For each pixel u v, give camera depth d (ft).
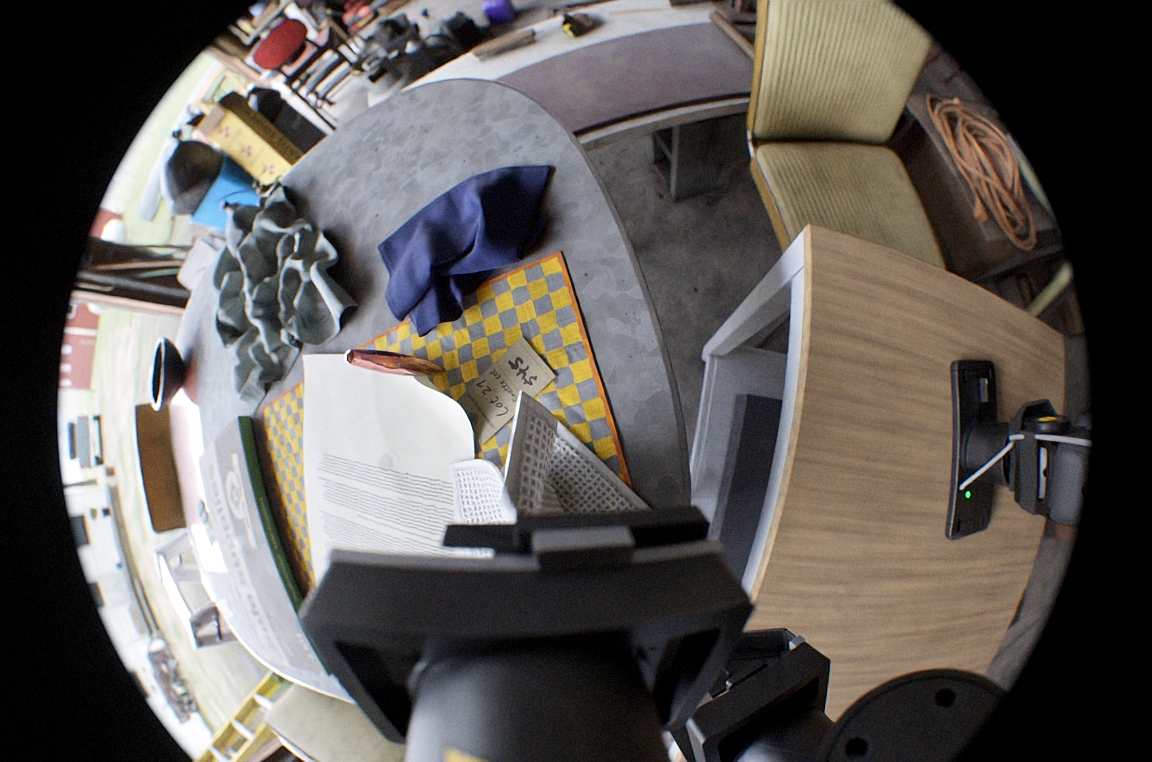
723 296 3.202
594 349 0.975
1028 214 1.051
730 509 2.437
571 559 0.246
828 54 0.962
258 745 3.005
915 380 0.764
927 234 1.442
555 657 0.180
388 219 1.144
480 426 1.043
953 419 0.718
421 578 0.215
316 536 1.245
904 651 0.735
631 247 0.945
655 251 3.341
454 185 1.078
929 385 0.749
